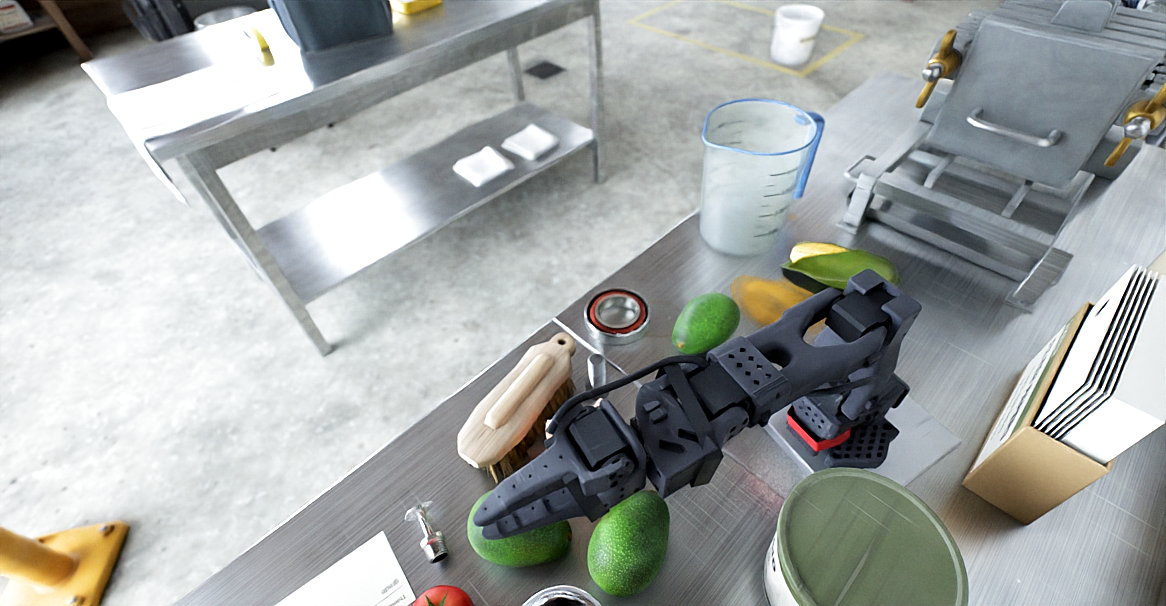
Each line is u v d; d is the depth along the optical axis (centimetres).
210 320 196.6
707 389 34.6
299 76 138.3
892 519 43.0
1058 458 46.4
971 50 68.6
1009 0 69.9
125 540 142.3
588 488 29.5
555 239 219.9
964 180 91.6
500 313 192.8
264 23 166.7
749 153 67.2
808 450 54.0
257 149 135.8
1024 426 47.2
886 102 112.0
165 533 143.1
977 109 71.0
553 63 338.6
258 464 155.8
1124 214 84.3
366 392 171.7
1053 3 68.5
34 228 240.6
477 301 197.5
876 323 38.6
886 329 38.4
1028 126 68.6
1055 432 47.5
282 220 200.8
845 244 82.3
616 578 46.3
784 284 77.0
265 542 54.9
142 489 152.0
